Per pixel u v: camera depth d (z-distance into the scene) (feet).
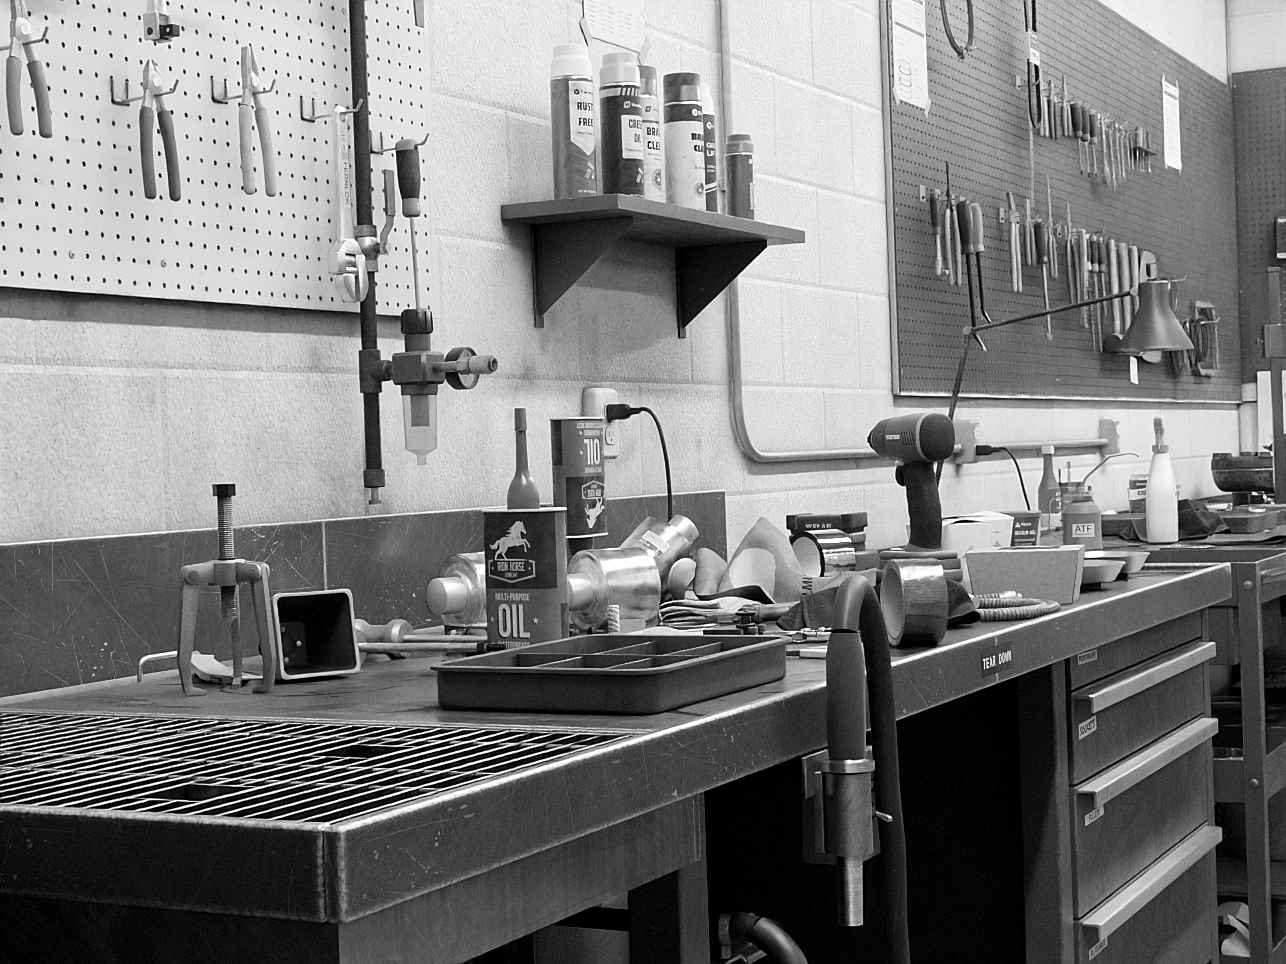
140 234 7.884
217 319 8.399
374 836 4.071
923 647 7.461
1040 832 8.599
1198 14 24.408
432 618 9.584
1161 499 14.541
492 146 10.312
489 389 10.230
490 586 7.362
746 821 9.442
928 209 15.746
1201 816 10.792
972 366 16.568
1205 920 10.812
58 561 7.454
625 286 11.521
